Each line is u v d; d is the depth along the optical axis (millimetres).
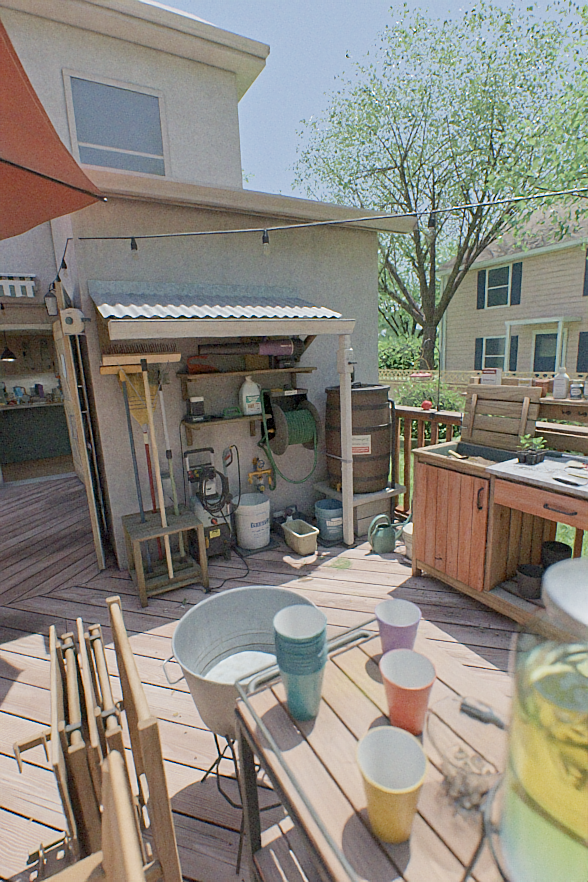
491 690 817
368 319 3858
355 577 2844
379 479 3411
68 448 7117
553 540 2597
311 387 3664
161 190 2562
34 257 4806
